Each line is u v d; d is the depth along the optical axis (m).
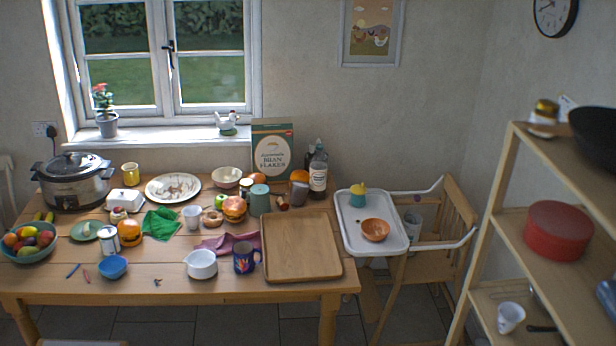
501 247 2.150
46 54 2.039
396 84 2.308
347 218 2.081
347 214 2.107
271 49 2.156
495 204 1.386
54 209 2.067
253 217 2.093
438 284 2.812
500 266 2.157
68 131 2.274
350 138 2.438
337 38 2.160
